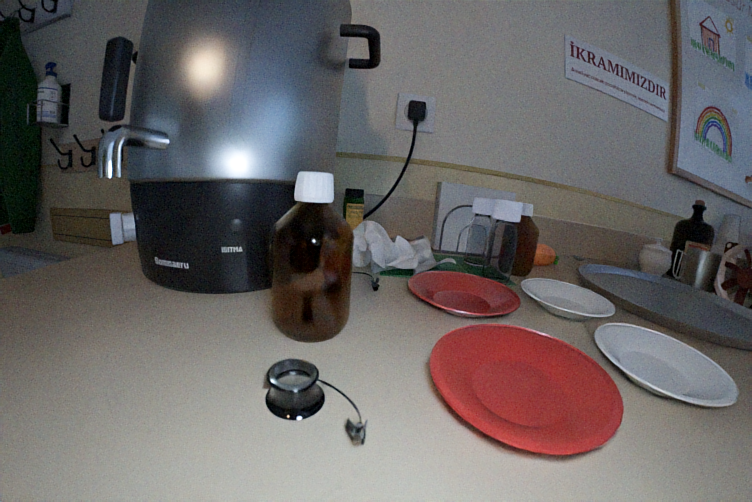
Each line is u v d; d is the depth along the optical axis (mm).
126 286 194
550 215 577
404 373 145
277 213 224
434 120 531
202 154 173
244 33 158
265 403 108
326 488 72
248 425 94
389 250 339
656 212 564
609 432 76
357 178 562
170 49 145
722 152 493
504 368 145
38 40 416
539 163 548
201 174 177
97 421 68
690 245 410
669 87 472
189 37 144
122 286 192
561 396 117
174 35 142
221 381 116
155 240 190
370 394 125
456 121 530
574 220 579
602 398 99
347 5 226
